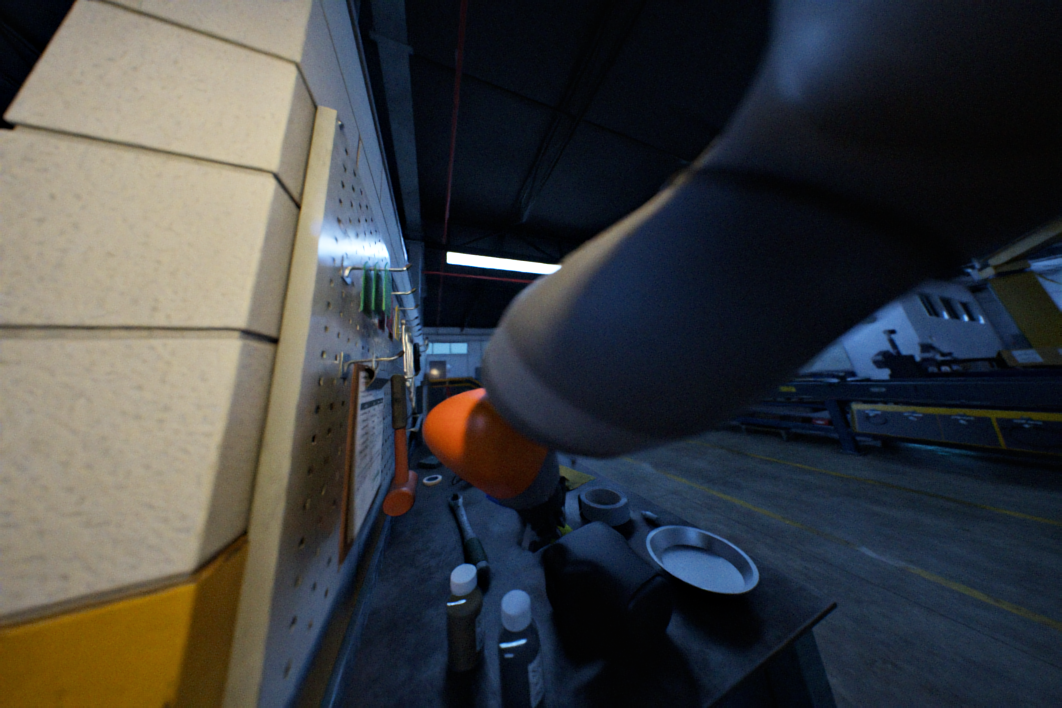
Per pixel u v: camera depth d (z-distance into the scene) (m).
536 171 2.723
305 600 0.220
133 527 0.139
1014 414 1.859
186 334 0.172
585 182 2.984
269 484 0.191
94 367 0.150
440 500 0.688
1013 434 1.818
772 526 1.506
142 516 0.141
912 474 2.055
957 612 0.944
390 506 0.414
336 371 0.294
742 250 0.078
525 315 0.103
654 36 1.723
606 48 1.778
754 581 0.338
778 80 0.075
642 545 0.463
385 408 0.597
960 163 0.062
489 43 1.680
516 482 0.231
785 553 1.287
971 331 7.264
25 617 0.122
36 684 0.114
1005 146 0.055
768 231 0.079
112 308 0.160
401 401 0.499
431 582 0.406
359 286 0.390
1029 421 1.798
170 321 0.168
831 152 0.073
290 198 0.250
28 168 0.165
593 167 2.770
